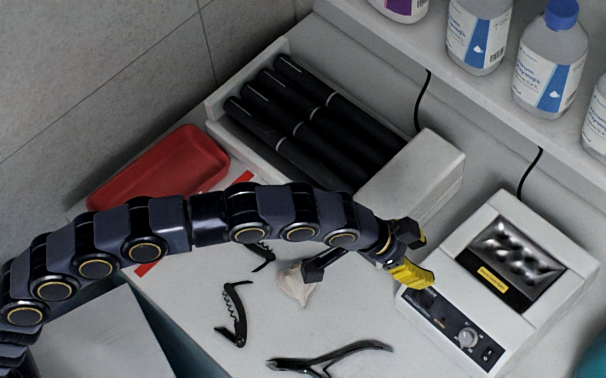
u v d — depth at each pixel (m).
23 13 1.409
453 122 1.695
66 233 1.030
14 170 1.599
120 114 1.719
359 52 1.791
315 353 1.487
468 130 1.684
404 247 1.147
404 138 1.624
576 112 1.085
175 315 1.536
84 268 1.011
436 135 1.549
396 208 1.483
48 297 1.039
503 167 1.640
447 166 1.517
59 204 1.744
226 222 1.008
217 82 1.885
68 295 1.046
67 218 1.644
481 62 1.094
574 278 1.425
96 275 1.023
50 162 1.655
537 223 1.476
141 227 1.002
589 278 1.433
